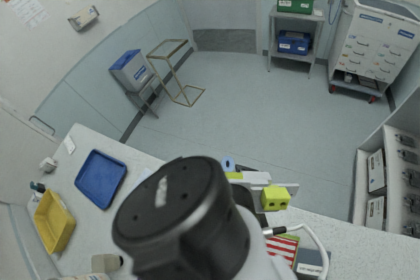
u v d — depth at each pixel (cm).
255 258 7.1
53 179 59.2
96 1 98.5
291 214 37.0
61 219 47.4
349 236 30.9
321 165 126.1
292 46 158.5
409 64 102.6
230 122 166.1
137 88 152.0
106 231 42.9
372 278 24.3
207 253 5.5
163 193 6.9
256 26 180.4
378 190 85.3
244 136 154.8
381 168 85.4
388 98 139.4
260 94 177.8
